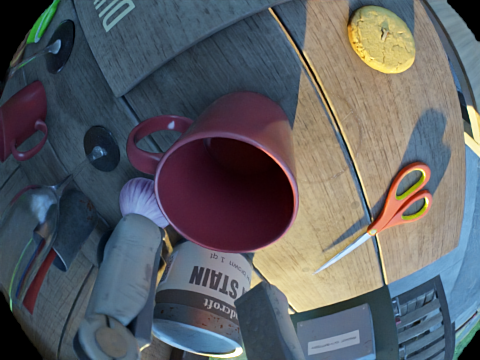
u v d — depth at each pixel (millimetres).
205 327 187
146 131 175
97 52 158
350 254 282
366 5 128
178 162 163
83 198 273
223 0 135
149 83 193
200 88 194
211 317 199
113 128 221
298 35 160
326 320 805
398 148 200
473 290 1949
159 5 136
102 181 262
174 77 189
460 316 2612
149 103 204
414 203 231
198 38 155
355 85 176
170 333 218
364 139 201
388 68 153
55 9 111
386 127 192
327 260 291
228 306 220
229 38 168
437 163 200
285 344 60
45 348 151
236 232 167
